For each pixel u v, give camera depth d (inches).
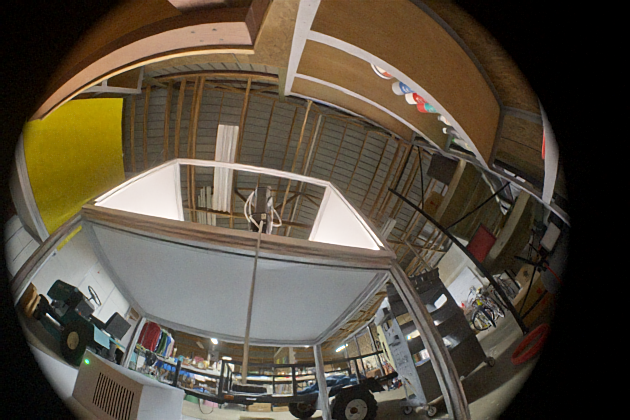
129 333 143.30
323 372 31.27
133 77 21.87
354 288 24.95
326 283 23.39
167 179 41.76
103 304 96.12
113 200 21.08
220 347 314.48
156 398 7.63
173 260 19.53
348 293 25.70
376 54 9.63
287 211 218.16
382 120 38.22
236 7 3.06
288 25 18.46
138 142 98.96
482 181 45.95
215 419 34.35
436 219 57.32
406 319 212.07
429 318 12.32
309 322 31.64
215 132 128.72
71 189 15.84
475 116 10.93
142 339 79.95
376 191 177.40
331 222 49.24
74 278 59.51
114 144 27.78
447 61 6.97
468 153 36.43
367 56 9.68
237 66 56.30
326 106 111.81
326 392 26.36
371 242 28.69
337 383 42.04
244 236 17.80
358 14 6.15
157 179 36.41
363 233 31.83
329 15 6.86
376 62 10.12
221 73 62.48
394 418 18.96
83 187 20.17
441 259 178.74
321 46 17.43
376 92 22.62
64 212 14.47
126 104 70.43
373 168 165.53
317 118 153.69
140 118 86.80
